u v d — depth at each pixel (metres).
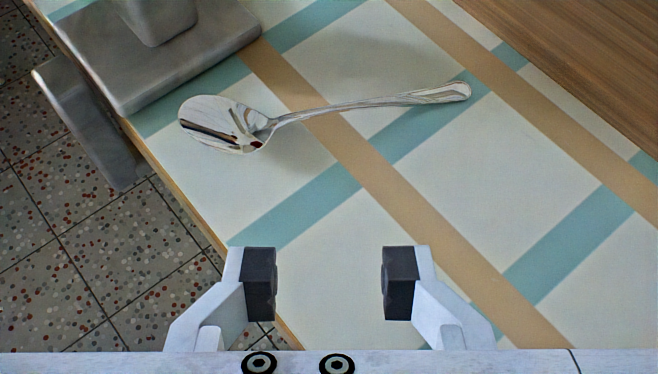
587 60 0.262
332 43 0.289
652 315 0.222
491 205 0.245
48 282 1.013
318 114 0.257
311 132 0.264
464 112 0.268
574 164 0.254
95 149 0.298
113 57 0.271
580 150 0.258
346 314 0.223
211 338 0.143
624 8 0.278
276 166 0.255
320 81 0.278
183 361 0.129
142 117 0.269
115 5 0.268
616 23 0.273
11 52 1.267
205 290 1.003
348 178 0.252
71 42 0.276
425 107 0.270
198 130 0.243
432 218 0.243
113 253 1.038
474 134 0.263
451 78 0.278
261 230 0.241
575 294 0.226
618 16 0.275
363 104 0.261
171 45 0.274
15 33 1.293
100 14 0.284
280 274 0.231
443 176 0.252
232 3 0.287
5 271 1.024
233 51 0.282
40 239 1.053
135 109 0.265
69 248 1.044
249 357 0.129
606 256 0.234
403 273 0.162
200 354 0.131
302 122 0.267
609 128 0.263
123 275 1.018
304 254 0.235
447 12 0.299
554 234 0.239
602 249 0.235
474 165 0.255
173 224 1.065
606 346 0.216
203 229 0.252
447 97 0.269
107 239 1.051
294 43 0.290
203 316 0.149
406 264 0.165
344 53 0.286
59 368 0.127
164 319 0.980
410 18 0.297
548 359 0.127
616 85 0.255
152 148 0.261
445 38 0.290
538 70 0.280
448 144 0.260
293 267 0.233
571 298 0.225
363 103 0.261
